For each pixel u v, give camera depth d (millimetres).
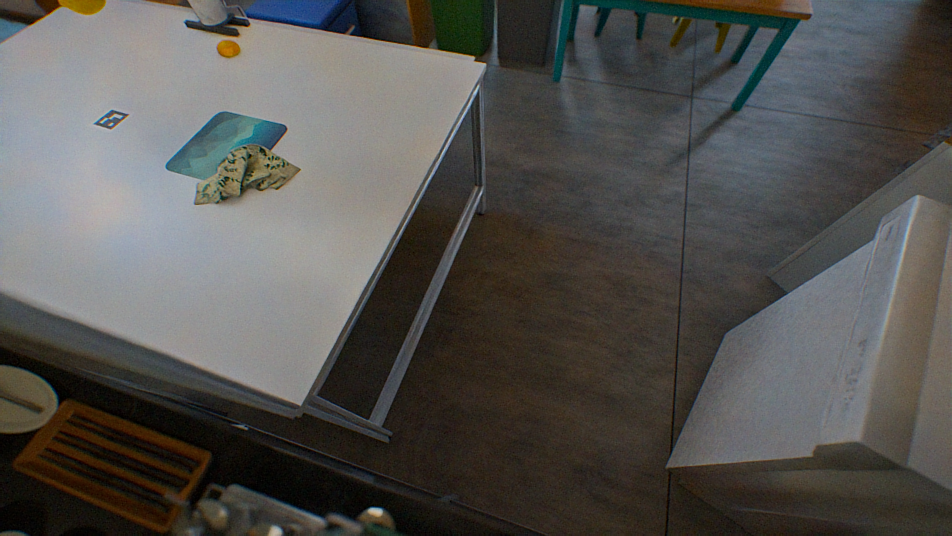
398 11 2304
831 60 2458
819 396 766
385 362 1546
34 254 914
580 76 2443
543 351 1552
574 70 2475
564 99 2334
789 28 1828
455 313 1645
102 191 1010
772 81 2368
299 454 578
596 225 1858
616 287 1687
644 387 1471
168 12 1465
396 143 1072
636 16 2776
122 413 597
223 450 567
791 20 1800
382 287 1718
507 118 2261
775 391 926
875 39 2559
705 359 1518
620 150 2106
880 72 2384
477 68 1236
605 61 2515
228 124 1127
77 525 525
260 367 762
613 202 1926
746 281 1686
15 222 965
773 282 1680
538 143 2150
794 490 828
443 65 1249
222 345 787
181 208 974
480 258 1781
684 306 1634
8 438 583
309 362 765
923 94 2271
